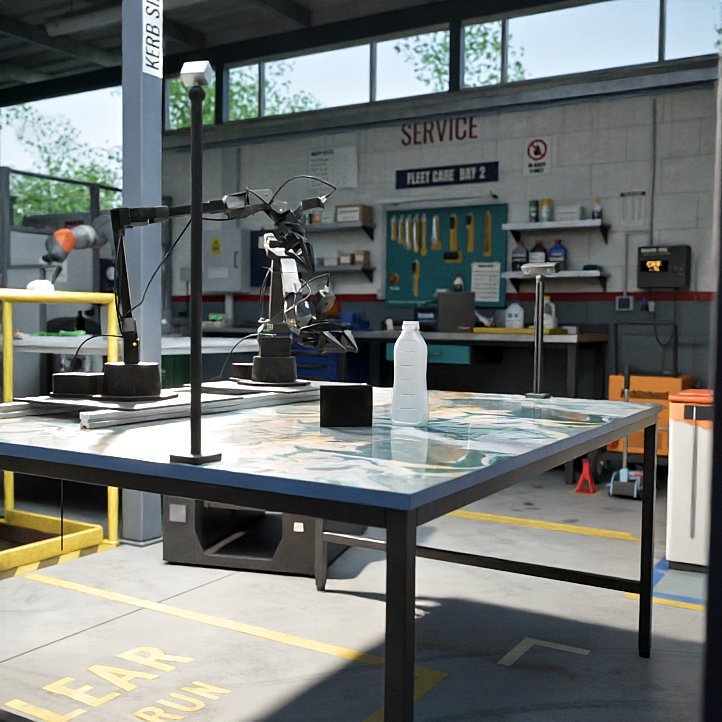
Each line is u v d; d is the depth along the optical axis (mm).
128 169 3633
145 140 3606
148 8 3590
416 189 6383
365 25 6586
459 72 6205
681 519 3379
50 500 4558
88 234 5094
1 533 4037
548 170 5858
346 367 6019
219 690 2244
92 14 5956
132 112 3610
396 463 1374
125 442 1571
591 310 5743
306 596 3021
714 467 587
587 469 4949
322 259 6657
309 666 2409
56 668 2373
